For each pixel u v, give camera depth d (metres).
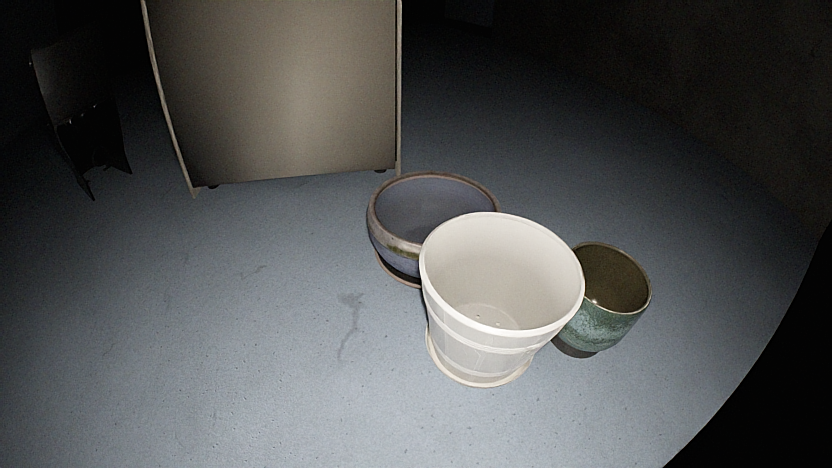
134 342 0.541
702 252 0.767
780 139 0.989
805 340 0.217
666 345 0.548
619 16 1.887
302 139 0.884
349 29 0.714
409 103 1.577
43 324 0.519
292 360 0.555
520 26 3.076
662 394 0.466
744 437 0.182
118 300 0.620
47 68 0.601
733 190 1.093
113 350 0.516
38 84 0.591
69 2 2.696
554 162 1.140
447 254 0.559
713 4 1.112
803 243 0.790
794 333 0.302
